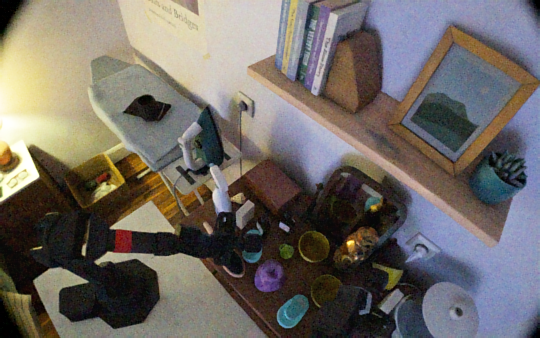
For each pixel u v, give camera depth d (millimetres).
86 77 1508
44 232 430
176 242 564
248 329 765
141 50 1514
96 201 1641
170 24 1114
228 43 915
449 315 603
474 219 423
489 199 431
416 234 781
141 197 1911
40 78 1301
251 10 754
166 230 921
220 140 998
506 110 376
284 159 1076
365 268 875
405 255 875
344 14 446
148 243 535
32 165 1285
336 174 764
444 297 635
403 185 723
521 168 389
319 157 912
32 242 1452
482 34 410
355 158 796
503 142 479
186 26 1037
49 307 716
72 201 1821
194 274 843
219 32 915
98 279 606
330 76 534
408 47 516
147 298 774
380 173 759
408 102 485
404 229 813
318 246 904
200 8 910
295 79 591
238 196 970
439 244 741
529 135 436
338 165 867
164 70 1432
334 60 506
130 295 709
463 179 474
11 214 1242
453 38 396
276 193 941
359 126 528
